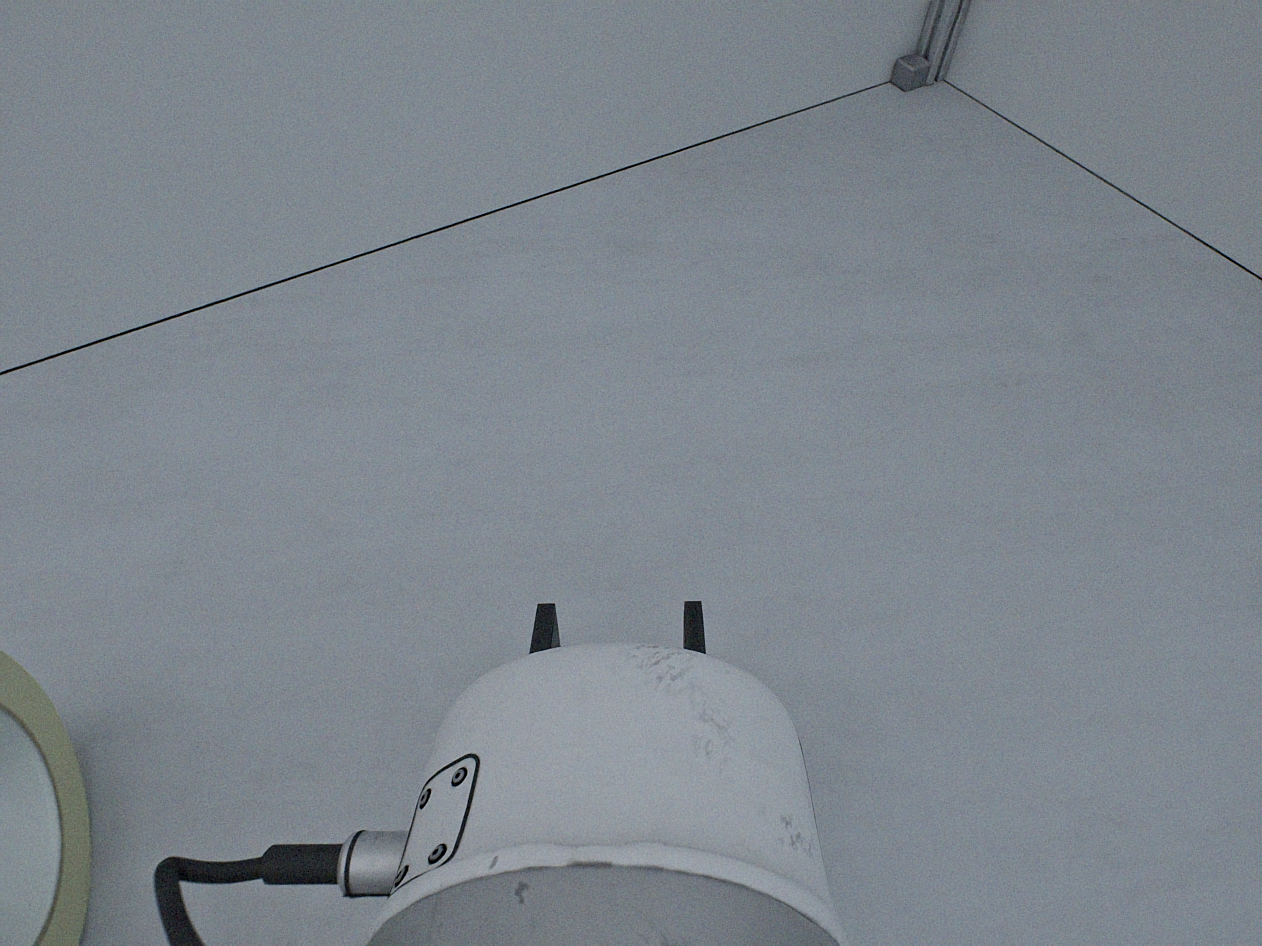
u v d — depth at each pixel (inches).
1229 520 14.88
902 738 12.28
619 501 14.73
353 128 16.45
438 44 16.18
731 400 16.28
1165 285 18.82
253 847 11.11
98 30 13.10
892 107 23.18
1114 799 11.83
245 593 13.40
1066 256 19.36
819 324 17.69
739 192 20.51
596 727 5.40
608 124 19.74
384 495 14.66
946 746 12.23
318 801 11.49
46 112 13.50
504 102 17.84
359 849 5.59
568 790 5.01
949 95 23.68
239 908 10.67
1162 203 20.28
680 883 4.05
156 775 11.64
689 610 7.19
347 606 13.32
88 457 14.97
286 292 17.80
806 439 15.73
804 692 12.67
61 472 14.75
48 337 16.14
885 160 21.56
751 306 17.97
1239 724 12.57
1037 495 15.09
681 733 5.41
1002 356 17.26
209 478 14.77
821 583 13.84
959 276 18.80
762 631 13.27
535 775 5.15
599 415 15.94
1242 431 16.19
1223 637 13.45
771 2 19.77
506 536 14.21
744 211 20.04
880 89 23.77
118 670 12.55
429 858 4.95
